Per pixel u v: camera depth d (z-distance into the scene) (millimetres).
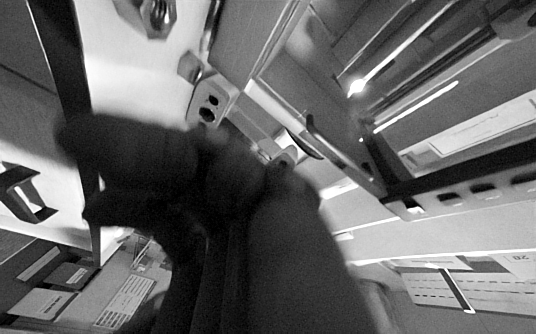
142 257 3310
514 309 1179
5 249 1733
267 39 185
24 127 242
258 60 199
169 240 65
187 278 60
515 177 236
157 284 3811
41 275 2791
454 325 1765
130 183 52
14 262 1997
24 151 283
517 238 777
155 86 175
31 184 363
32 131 245
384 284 2083
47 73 226
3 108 225
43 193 385
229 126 590
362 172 230
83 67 108
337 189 941
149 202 64
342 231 979
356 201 1000
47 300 2892
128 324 61
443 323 1813
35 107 213
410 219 327
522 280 1208
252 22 179
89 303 3260
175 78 199
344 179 701
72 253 3061
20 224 553
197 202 61
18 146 276
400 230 1069
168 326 51
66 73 113
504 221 821
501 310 1204
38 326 2946
